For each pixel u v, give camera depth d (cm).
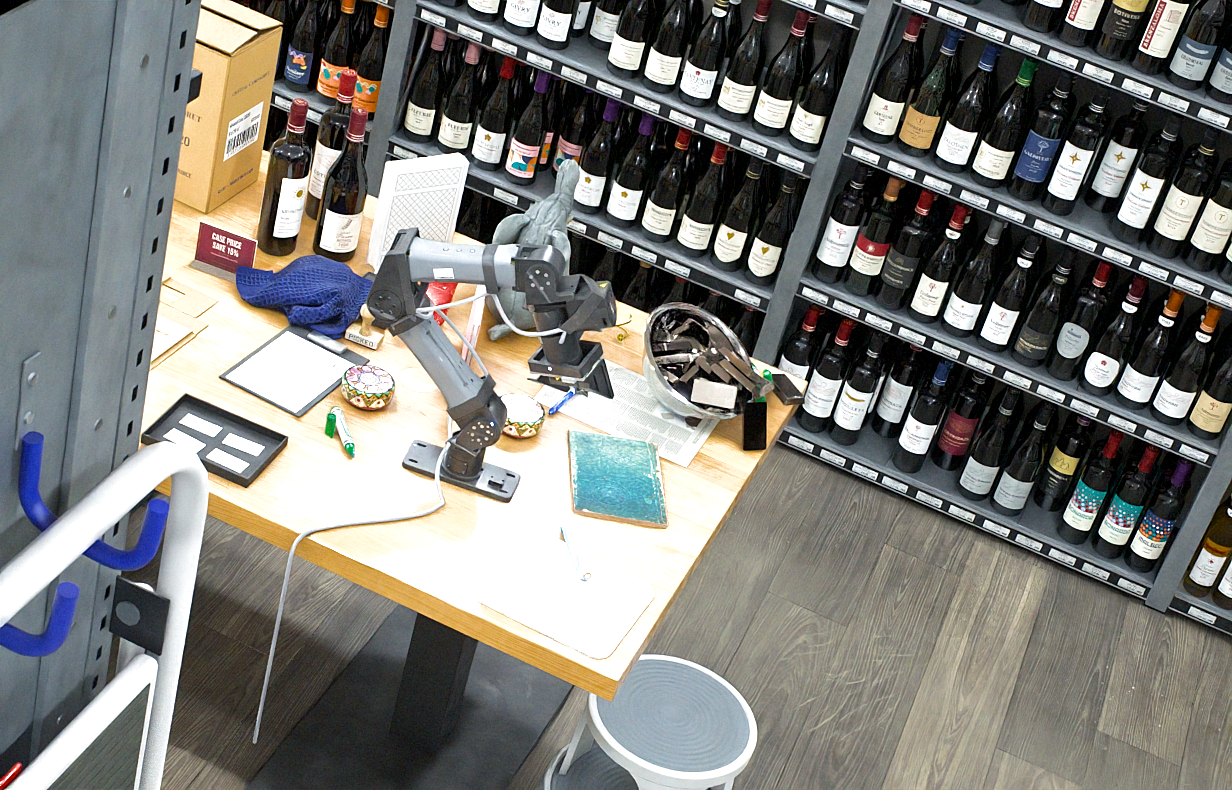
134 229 149.4
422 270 325.1
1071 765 444.0
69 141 137.1
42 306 142.8
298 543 326.2
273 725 398.3
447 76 516.3
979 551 499.6
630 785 377.3
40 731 170.5
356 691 408.4
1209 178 449.2
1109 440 487.2
